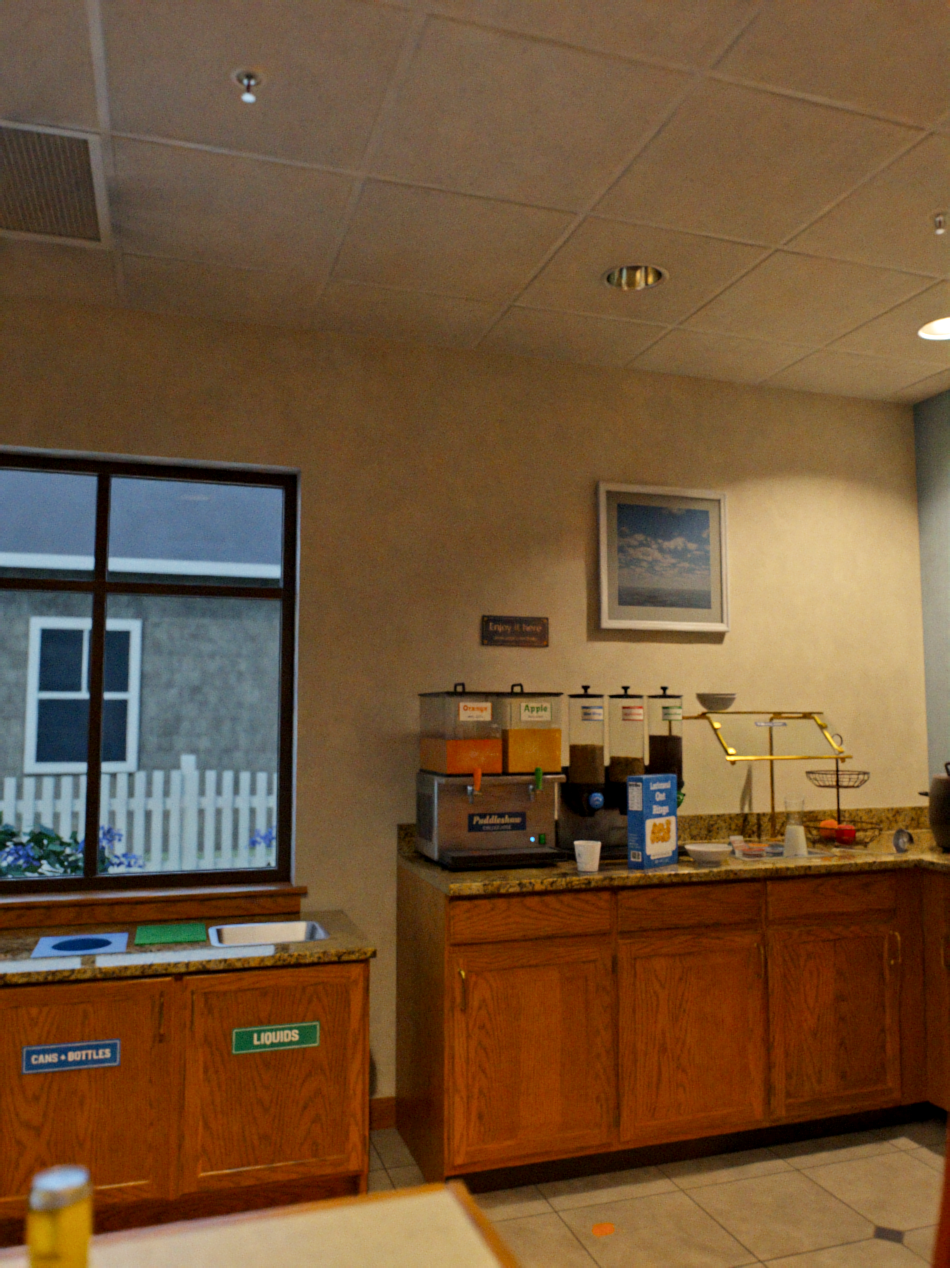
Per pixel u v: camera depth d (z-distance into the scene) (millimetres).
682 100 2125
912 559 4130
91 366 3169
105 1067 2511
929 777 4051
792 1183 2842
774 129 2219
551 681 3571
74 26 1879
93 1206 2471
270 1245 1153
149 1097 2536
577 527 3657
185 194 2501
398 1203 1257
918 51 1948
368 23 1879
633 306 3196
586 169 2391
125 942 2767
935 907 3203
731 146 2288
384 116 2185
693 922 2970
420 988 2988
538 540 3604
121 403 3188
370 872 3307
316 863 3255
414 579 3444
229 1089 2600
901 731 4035
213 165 2369
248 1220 1210
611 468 3723
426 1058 2899
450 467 3522
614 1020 2884
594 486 3694
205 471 3362
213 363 3292
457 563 3499
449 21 1873
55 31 1892
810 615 3945
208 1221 1207
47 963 2532
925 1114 3330
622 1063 2862
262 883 3283
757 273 2953
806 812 3824
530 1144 2752
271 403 3341
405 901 3201
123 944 2742
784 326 3354
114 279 2995
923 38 1910
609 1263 2425
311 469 3364
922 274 2959
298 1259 1124
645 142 2284
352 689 3343
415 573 3447
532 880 2803
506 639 3527
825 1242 2515
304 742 3277
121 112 2155
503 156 2335
